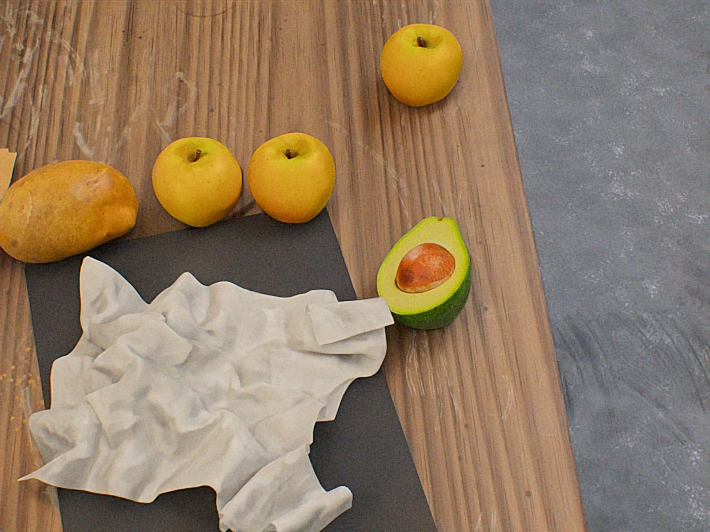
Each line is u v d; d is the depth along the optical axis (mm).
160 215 1156
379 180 1180
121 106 1242
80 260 1120
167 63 1278
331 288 1099
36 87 1259
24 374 1052
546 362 1056
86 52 1289
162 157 1115
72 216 1075
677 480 2040
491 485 986
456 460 1000
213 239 1133
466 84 1257
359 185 1177
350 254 1127
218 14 1323
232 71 1271
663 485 2035
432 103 1241
